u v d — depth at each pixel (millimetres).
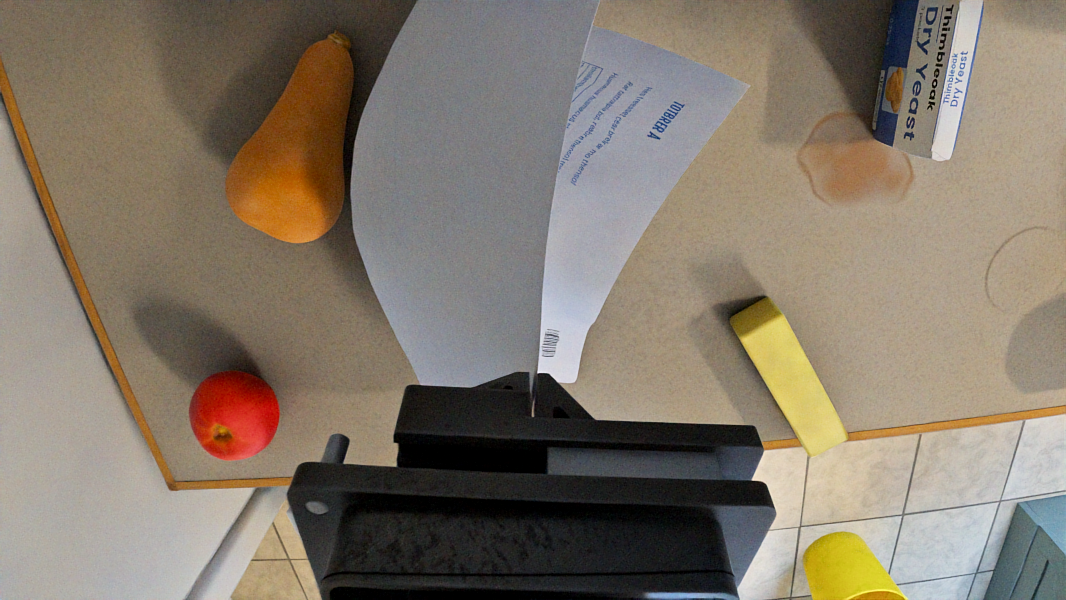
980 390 431
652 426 143
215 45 347
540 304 185
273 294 415
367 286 411
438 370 301
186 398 455
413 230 261
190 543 569
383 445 467
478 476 128
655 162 255
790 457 1582
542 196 189
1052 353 417
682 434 141
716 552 120
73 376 451
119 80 356
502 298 212
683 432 142
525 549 118
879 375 428
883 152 361
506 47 219
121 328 431
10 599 365
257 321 425
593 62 284
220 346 434
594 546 120
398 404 450
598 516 126
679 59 275
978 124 351
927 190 370
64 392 440
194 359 440
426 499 124
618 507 125
